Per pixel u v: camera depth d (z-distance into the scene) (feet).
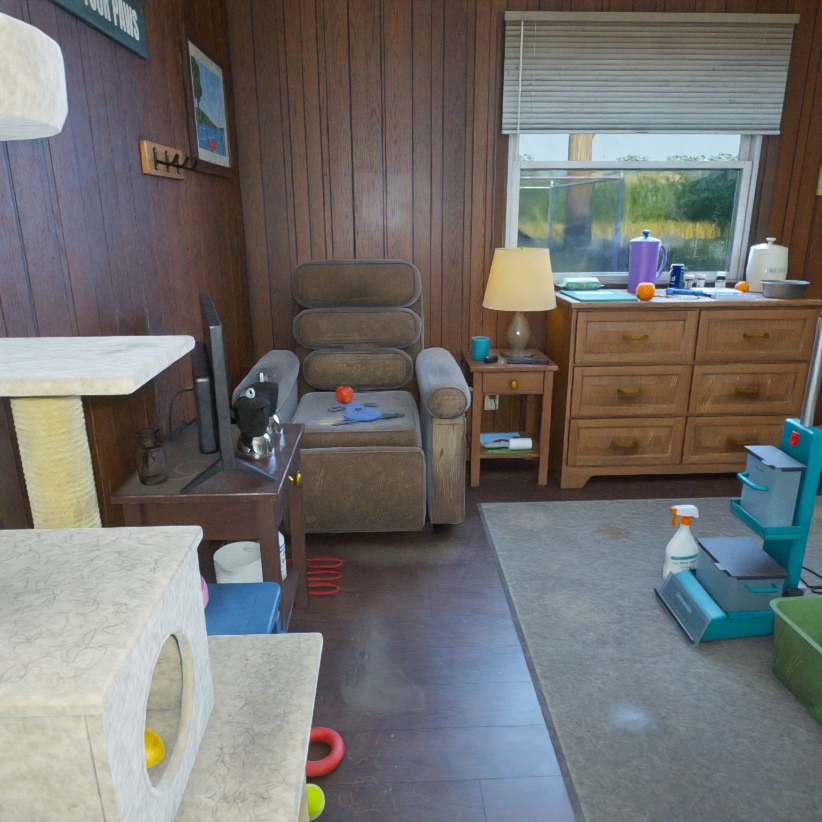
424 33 8.963
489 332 10.241
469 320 10.171
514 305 9.003
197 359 5.084
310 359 9.213
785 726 5.074
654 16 8.873
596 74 9.116
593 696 5.406
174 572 2.575
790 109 9.449
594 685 5.532
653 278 9.470
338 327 9.123
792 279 10.191
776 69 9.189
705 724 5.102
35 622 2.250
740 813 4.343
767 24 9.011
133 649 2.137
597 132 9.308
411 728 5.108
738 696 5.393
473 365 9.125
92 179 4.643
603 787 4.550
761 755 4.806
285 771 2.813
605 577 7.162
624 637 6.152
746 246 10.103
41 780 2.017
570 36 8.969
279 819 2.589
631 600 6.736
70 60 4.337
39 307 3.903
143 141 5.541
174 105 6.507
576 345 8.834
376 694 5.471
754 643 6.053
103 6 4.745
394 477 7.480
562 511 8.739
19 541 2.807
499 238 9.801
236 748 2.935
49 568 2.593
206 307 5.026
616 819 4.308
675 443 9.321
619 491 9.397
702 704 5.309
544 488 9.513
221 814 2.612
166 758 2.882
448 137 9.371
